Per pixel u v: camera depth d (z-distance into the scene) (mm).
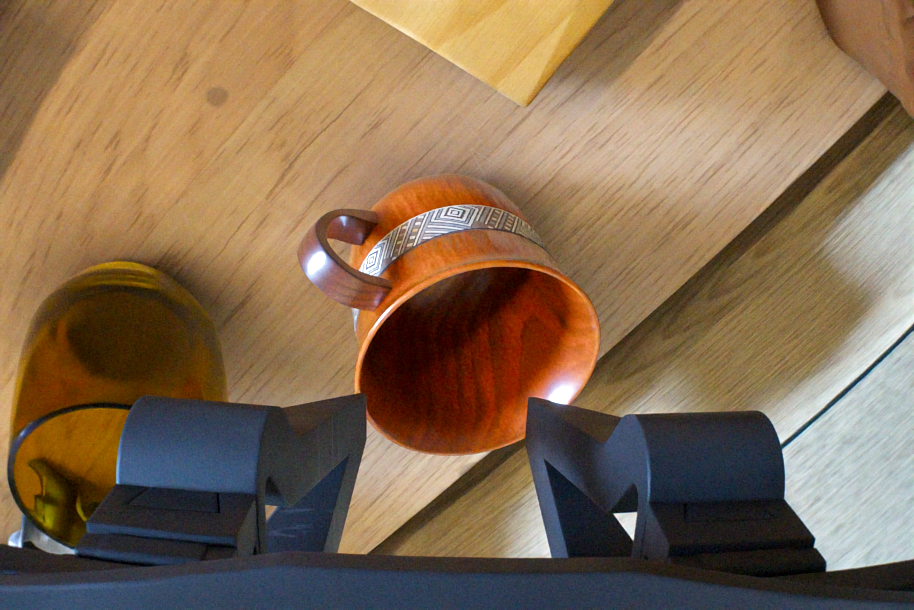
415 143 315
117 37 261
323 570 69
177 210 307
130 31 262
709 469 111
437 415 312
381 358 311
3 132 268
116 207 300
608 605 70
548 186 340
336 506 158
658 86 323
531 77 273
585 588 70
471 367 330
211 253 322
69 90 267
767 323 413
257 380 364
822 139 357
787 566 94
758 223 444
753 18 313
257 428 112
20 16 245
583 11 263
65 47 258
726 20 311
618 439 123
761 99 337
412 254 275
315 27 279
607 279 376
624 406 454
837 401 366
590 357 295
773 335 407
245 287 335
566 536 153
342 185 318
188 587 69
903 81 270
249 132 296
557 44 268
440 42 259
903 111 401
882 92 348
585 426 147
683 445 112
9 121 267
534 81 274
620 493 121
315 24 278
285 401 375
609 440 128
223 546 97
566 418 156
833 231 406
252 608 70
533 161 331
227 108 288
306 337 357
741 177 360
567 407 170
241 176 306
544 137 326
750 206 371
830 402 369
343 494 164
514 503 475
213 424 112
